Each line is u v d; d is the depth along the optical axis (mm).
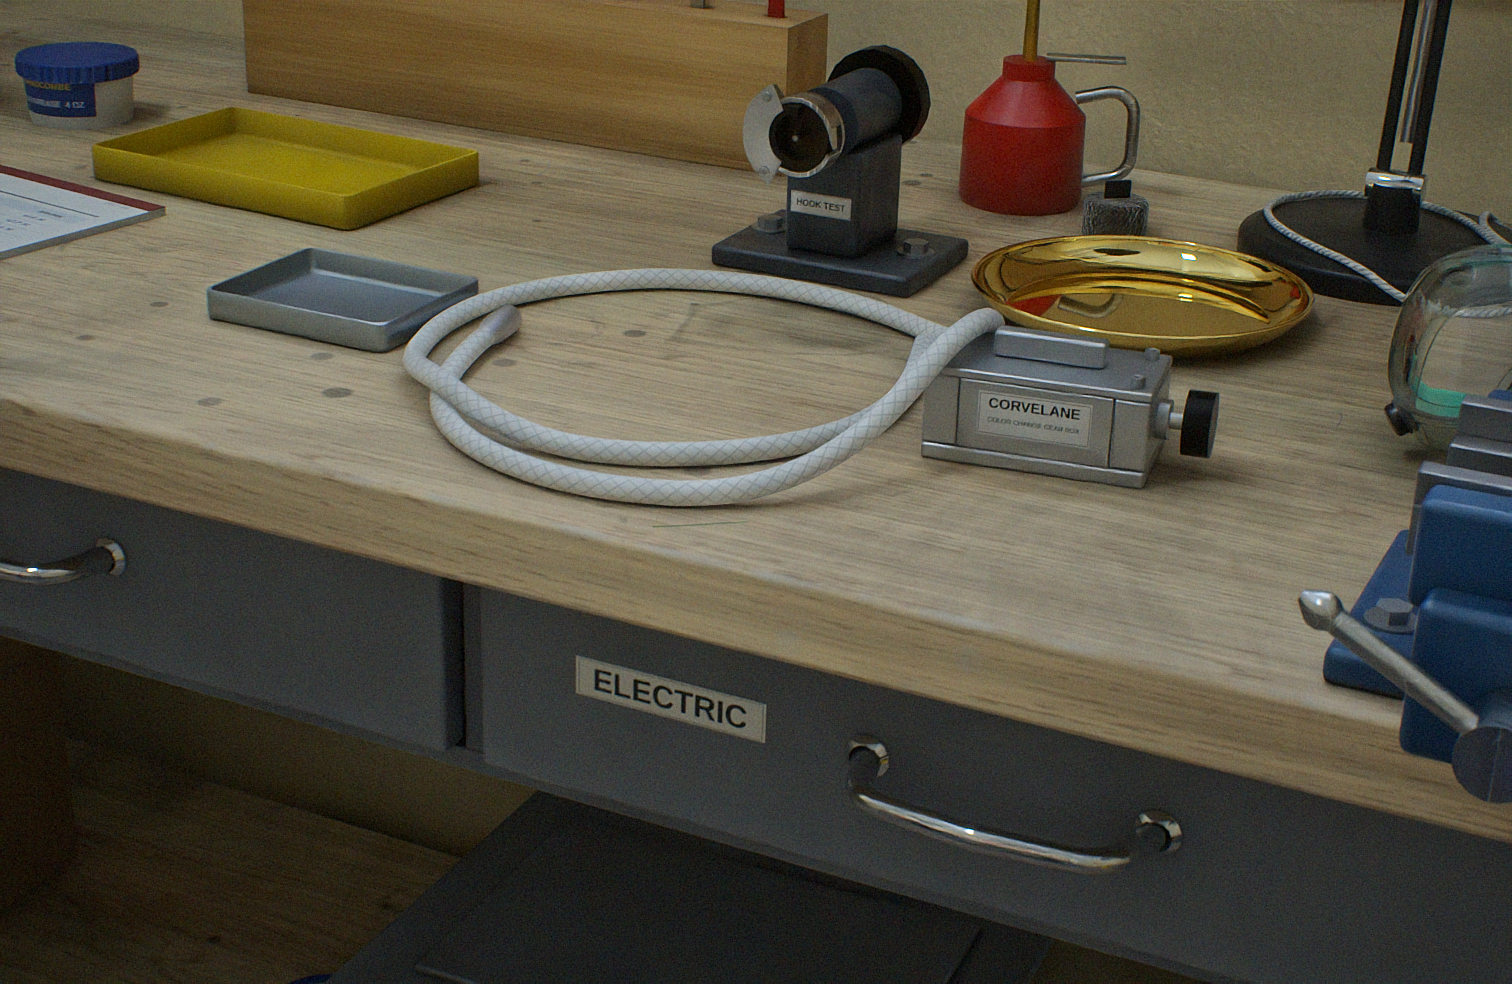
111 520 1133
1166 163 1529
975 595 891
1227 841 916
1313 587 909
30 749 1825
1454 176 1449
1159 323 1208
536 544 949
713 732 1012
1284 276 1245
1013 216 1397
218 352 1122
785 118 1217
